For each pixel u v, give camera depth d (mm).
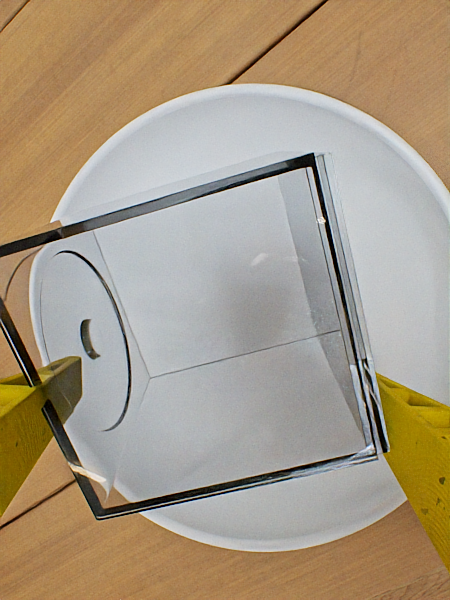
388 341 249
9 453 88
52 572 349
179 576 315
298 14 277
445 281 219
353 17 267
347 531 211
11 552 361
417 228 226
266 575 296
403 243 237
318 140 239
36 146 339
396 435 106
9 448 88
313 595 287
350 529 211
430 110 256
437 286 225
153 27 307
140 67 311
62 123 332
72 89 328
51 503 347
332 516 226
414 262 235
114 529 330
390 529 271
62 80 330
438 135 256
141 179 274
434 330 228
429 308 231
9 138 347
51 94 334
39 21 335
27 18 338
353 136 221
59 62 331
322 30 273
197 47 298
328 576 283
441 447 85
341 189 250
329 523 221
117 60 316
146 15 308
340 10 269
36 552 353
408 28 258
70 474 340
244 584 301
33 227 343
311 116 225
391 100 263
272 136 250
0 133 349
